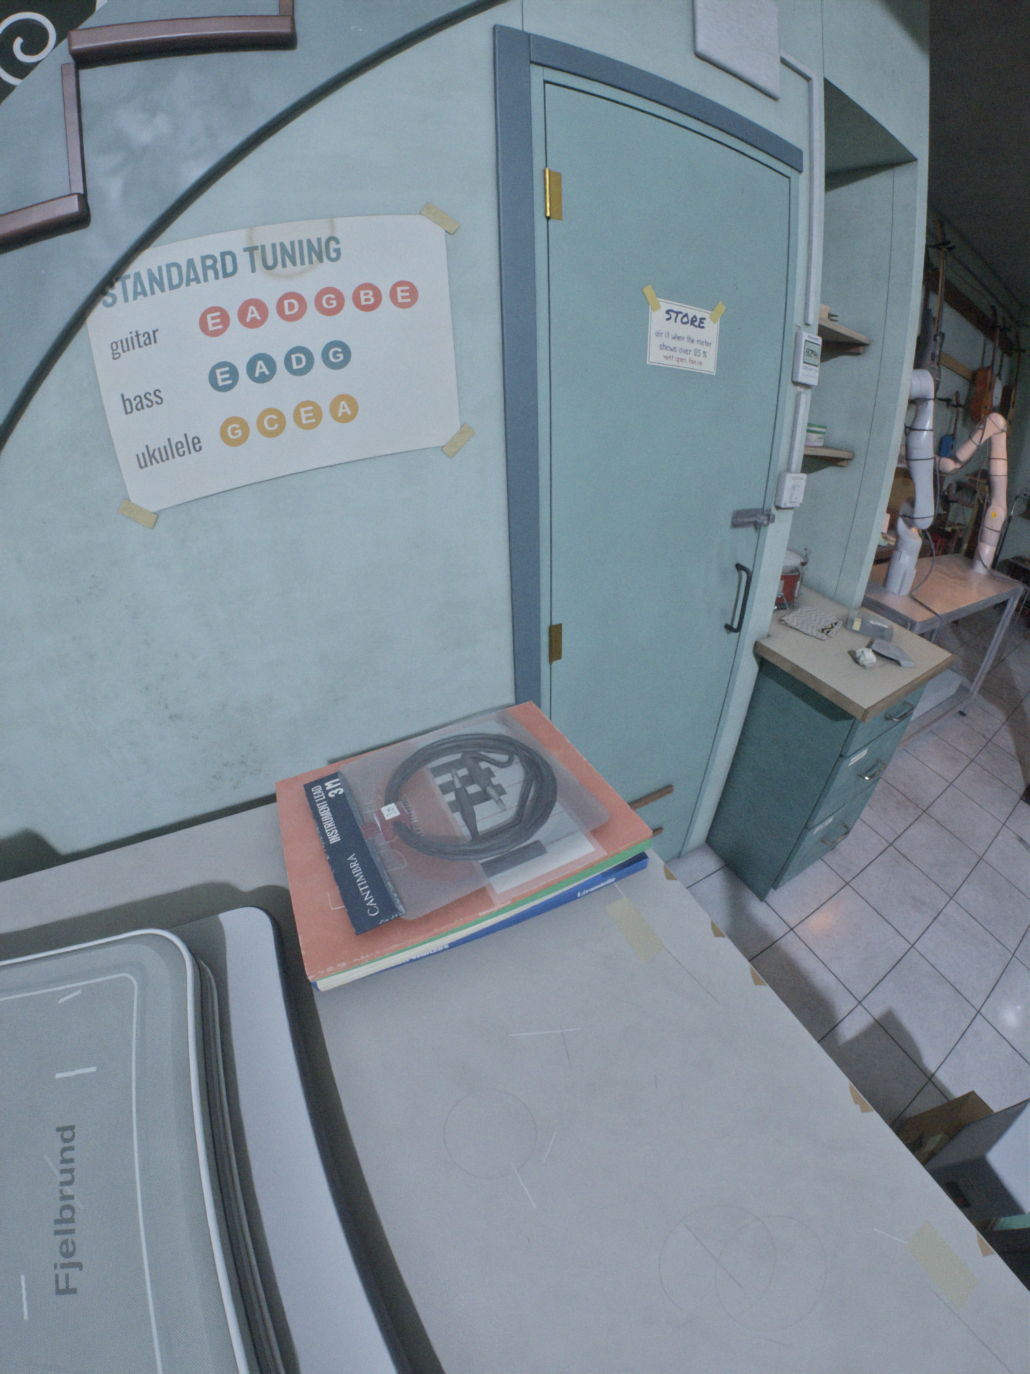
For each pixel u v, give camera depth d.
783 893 1.373
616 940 0.362
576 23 0.286
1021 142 0.697
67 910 0.349
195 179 0.269
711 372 0.671
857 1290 0.129
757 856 1.337
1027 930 1.073
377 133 0.323
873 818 1.584
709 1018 0.301
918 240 0.660
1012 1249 0.186
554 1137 0.240
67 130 0.171
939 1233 0.140
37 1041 0.181
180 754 0.619
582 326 0.556
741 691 1.175
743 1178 0.205
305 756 0.723
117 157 0.216
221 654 0.583
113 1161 0.140
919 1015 0.963
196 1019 0.229
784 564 1.203
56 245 0.237
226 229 0.327
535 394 0.580
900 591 1.367
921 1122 0.669
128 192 0.244
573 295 0.527
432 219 0.409
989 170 0.951
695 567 0.880
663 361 0.630
